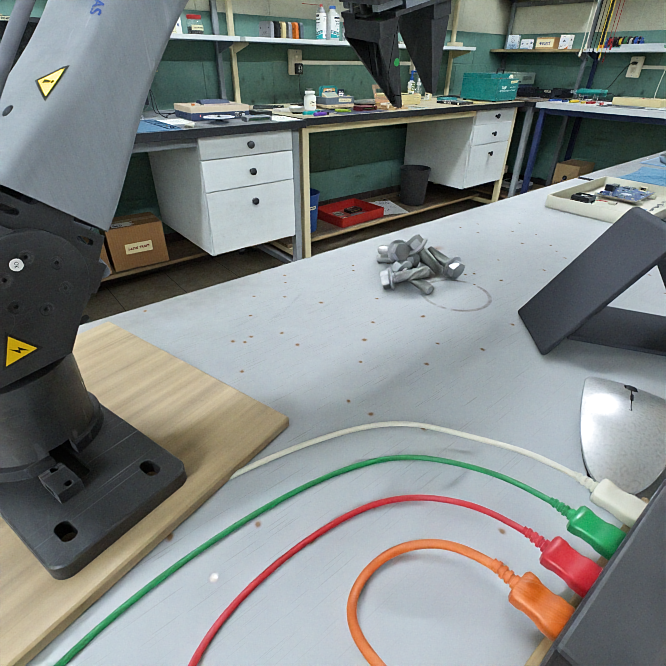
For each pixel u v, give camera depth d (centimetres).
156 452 25.1
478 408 31.5
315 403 31.7
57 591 19.5
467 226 66.2
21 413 22.0
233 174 172.4
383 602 20.1
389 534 23.0
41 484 23.2
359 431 29.4
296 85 244.6
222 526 23.3
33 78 20.4
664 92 277.7
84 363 34.0
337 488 25.4
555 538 20.0
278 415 29.3
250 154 173.5
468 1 299.7
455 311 43.6
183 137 151.8
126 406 29.9
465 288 48.1
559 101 284.5
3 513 21.7
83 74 19.8
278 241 238.6
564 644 15.1
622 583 16.9
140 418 28.9
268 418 29.0
